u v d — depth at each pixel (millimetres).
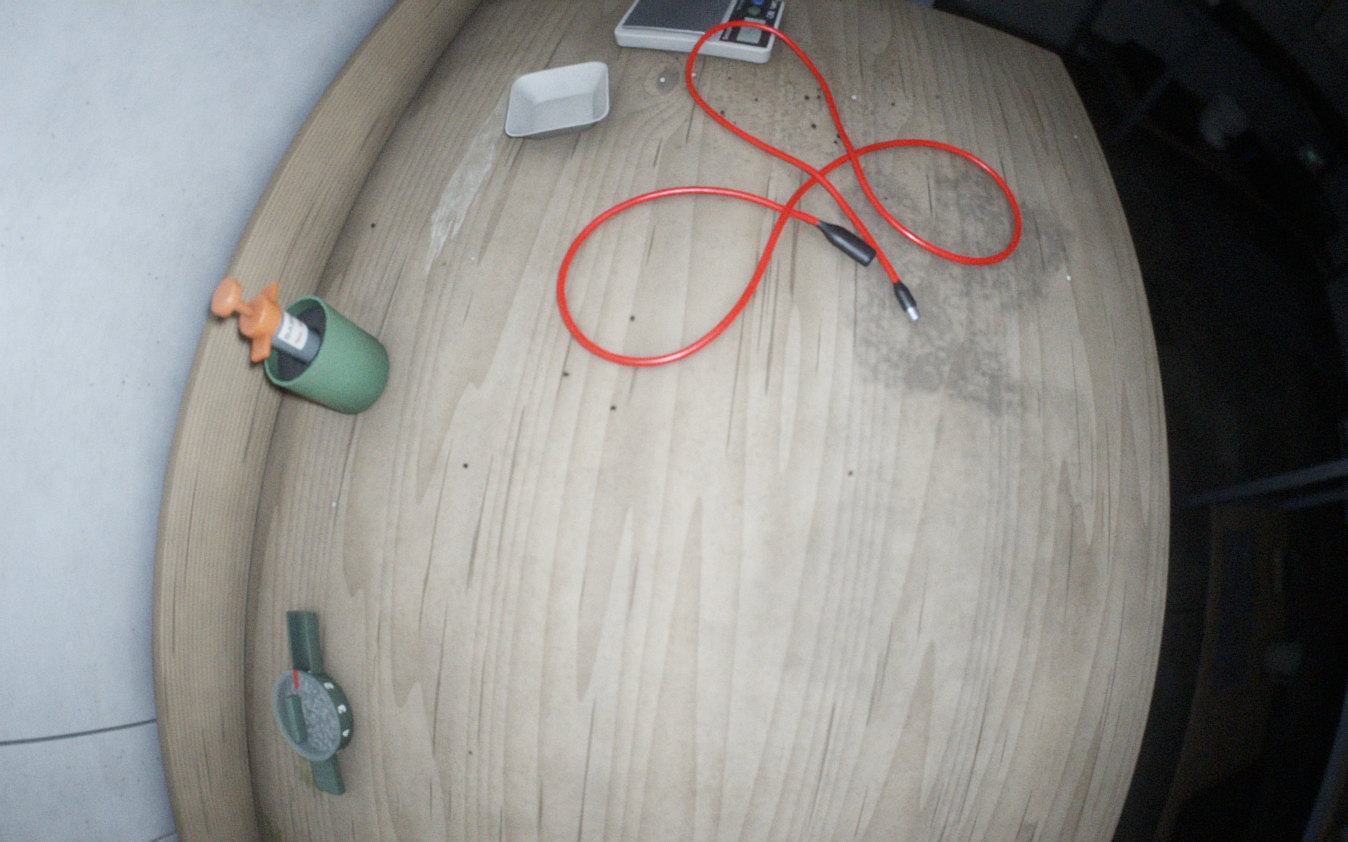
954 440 301
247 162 240
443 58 400
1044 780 242
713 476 297
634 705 265
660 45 379
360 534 288
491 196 348
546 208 344
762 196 344
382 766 248
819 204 343
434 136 368
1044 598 275
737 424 304
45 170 73
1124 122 1325
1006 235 340
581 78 363
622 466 299
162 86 137
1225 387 1213
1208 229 1390
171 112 154
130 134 128
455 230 341
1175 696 966
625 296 325
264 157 255
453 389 311
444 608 277
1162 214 1393
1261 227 1444
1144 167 1457
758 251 333
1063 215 348
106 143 112
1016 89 389
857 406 307
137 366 182
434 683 266
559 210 343
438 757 253
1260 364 1240
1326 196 1103
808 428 304
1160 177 1450
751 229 337
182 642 198
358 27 295
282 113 256
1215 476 1137
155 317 192
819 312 322
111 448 164
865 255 318
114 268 149
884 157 356
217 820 178
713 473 298
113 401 164
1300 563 1025
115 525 166
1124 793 230
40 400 104
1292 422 1177
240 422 267
